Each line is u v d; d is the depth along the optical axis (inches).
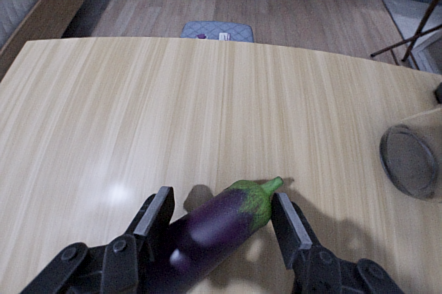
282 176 4.99
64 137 5.25
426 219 4.58
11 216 4.39
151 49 6.50
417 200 4.77
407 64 45.31
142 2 50.89
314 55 6.58
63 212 4.51
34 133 5.28
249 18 48.66
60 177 4.83
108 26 47.08
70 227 4.39
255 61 6.37
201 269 2.93
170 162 5.06
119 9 49.79
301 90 5.99
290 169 5.06
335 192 4.85
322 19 49.92
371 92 6.08
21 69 6.21
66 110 5.58
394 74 6.46
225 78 6.08
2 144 5.12
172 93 5.84
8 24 25.58
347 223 4.57
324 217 4.62
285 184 4.91
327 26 48.86
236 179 4.94
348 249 4.34
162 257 2.94
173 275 2.82
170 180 4.89
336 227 4.54
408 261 4.20
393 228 4.51
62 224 4.40
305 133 5.45
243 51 6.53
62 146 5.15
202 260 2.91
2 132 5.27
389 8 55.01
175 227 3.33
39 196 4.62
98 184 4.80
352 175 5.02
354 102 5.90
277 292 4.01
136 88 5.89
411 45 39.60
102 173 4.91
